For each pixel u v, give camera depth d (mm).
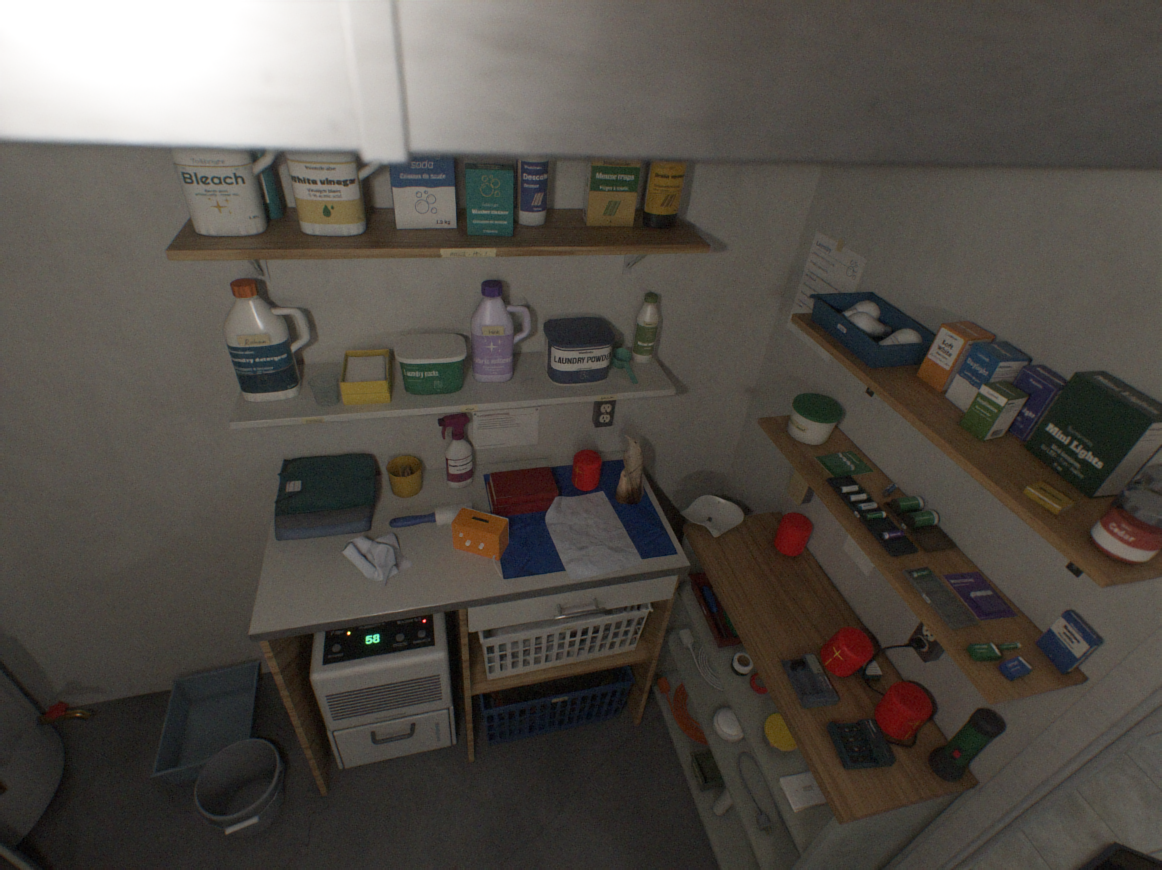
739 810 1636
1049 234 1024
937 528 1285
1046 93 404
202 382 1493
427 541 1600
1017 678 1015
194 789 1713
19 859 1446
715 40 334
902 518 1304
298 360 1519
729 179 1512
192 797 1714
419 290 1486
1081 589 1027
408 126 322
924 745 1304
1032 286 1059
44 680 1969
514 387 1516
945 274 1227
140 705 2095
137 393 1470
